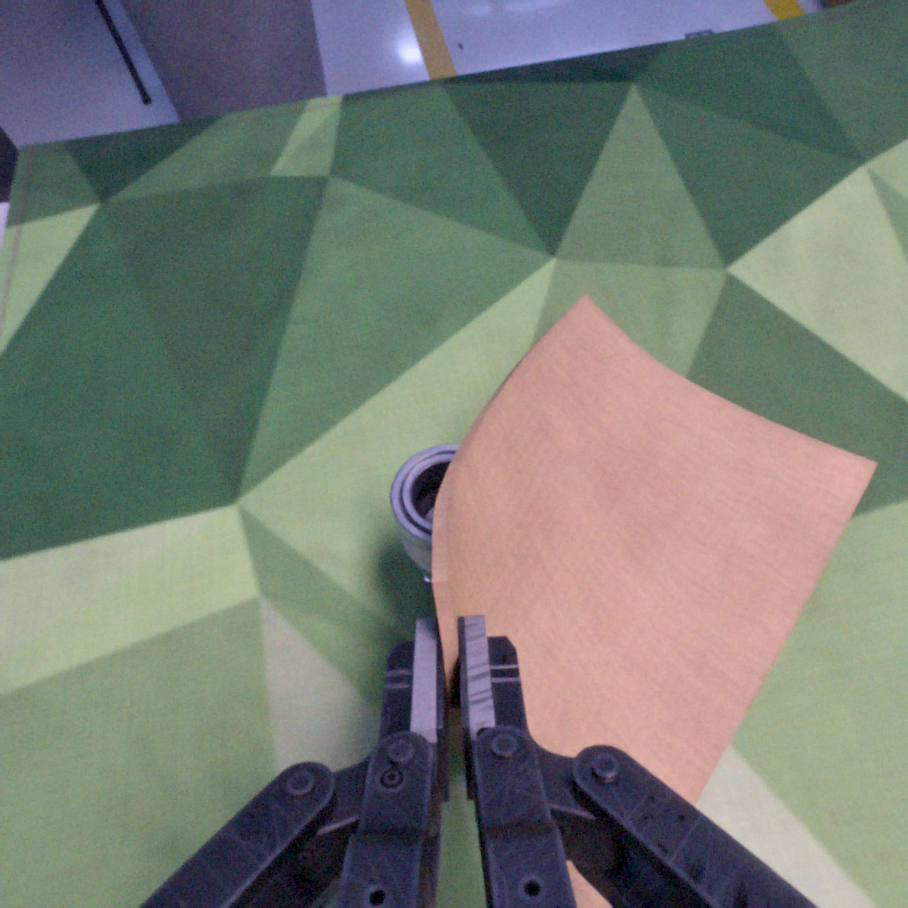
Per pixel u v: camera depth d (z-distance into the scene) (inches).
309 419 12.73
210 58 50.47
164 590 11.16
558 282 14.15
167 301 14.44
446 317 13.83
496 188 15.72
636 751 8.99
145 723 10.11
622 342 12.55
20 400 13.30
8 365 13.77
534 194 15.55
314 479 12.07
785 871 8.79
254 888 4.42
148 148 17.16
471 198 15.59
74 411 13.10
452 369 13.15
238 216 15.68
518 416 9.60
